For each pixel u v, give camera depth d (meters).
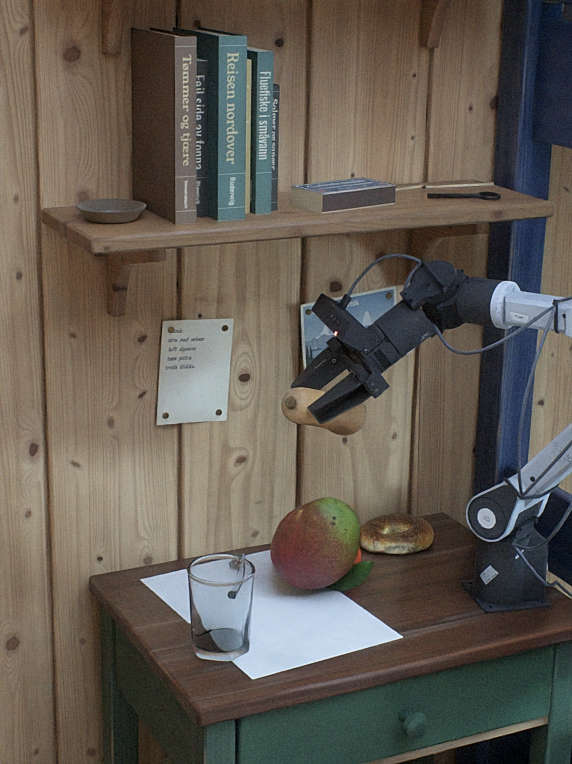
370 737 1.713
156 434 1.892
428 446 2.094
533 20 1.890
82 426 1.842
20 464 1.819
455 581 1.897
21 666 1.901
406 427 2.072
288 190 1.877
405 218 1.742
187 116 1.621
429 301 1.776
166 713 1.741
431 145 1.952
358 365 1.762
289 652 1.702
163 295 1.842
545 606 1.827
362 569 1.841
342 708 1.682
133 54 1.710
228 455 1.949
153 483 1.911
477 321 1.760
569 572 1.979
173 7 1.743
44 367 1.803
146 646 1.713
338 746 1.695
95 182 1.756
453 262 2.021
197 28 1.758
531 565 1.822
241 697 1.602
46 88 1.697
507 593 1.819
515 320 1.724
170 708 1.725
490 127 1.985
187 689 1.617
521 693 1.802
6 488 1.820
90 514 1.883
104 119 1.739
